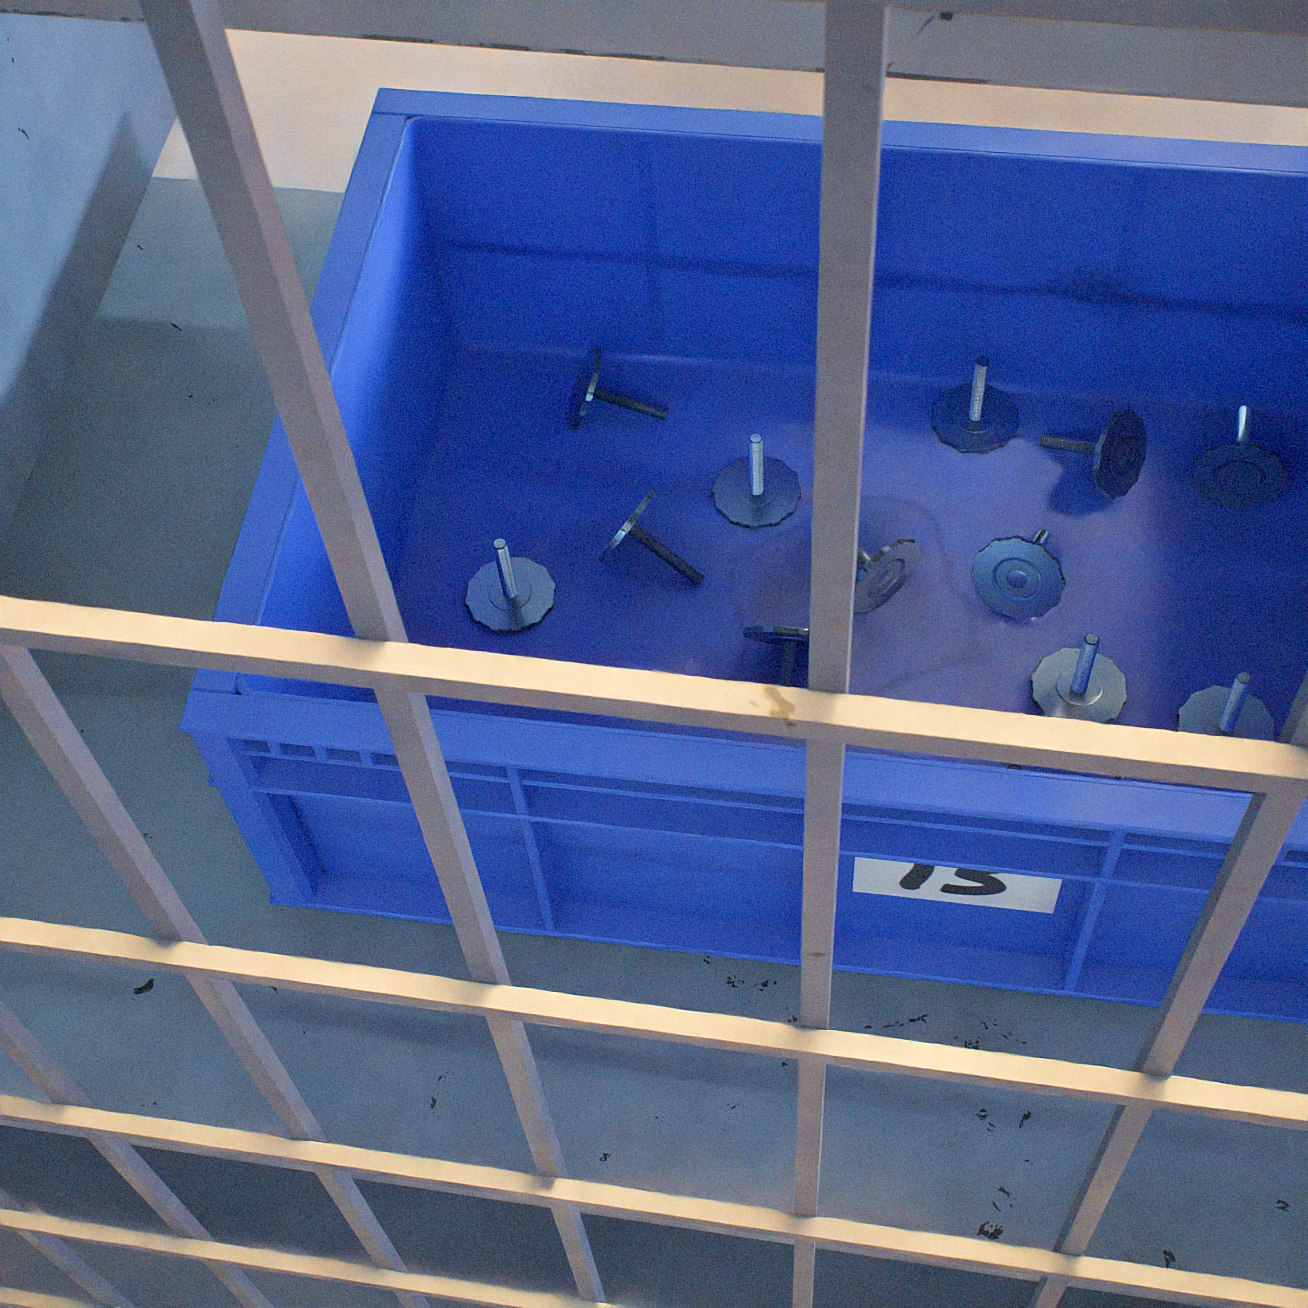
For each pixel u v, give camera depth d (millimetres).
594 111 789
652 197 810
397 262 795
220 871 790
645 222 823
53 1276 889
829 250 157
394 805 677
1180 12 127
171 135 1266
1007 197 782
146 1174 451
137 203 843
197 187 989
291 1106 381
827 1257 875
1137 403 869
